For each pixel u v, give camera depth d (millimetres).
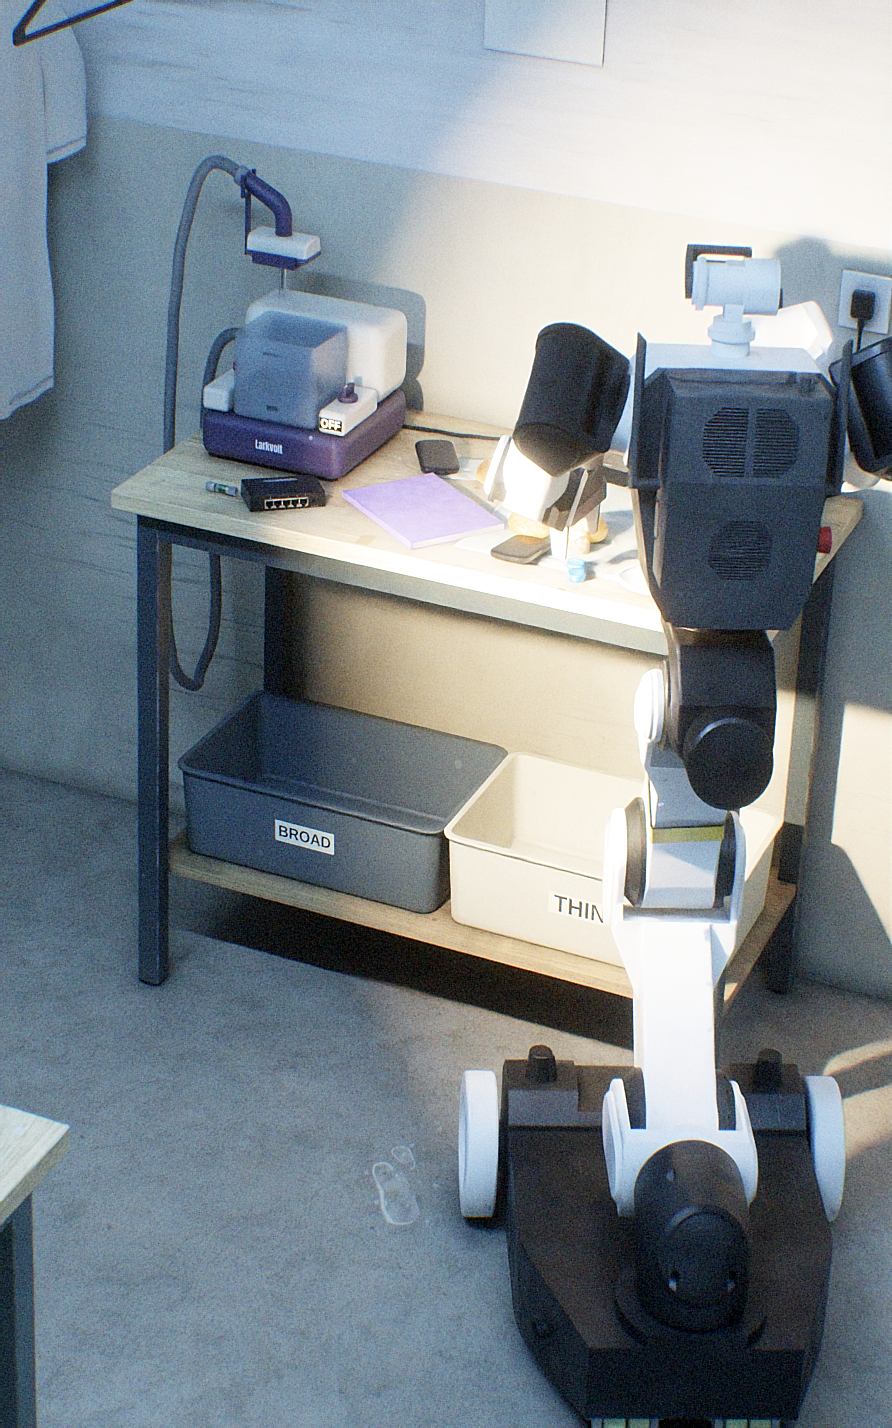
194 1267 4070
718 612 3500
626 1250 3862
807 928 4841
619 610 4113
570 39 4459
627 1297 3736
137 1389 3826
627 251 4547
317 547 4280
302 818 4600
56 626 5252
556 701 4884
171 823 5252
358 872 4597
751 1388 3711
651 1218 3676
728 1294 3655
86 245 4945
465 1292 4051
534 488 3678
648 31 4409
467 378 4739
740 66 4369
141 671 4526
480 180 4607
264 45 4678
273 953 4857
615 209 4531
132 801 5321
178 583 5111
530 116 4535
